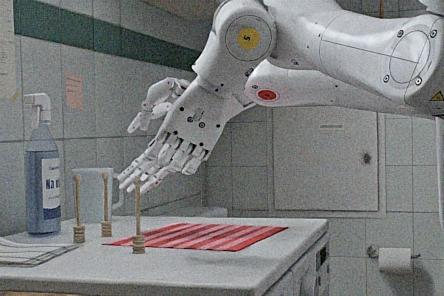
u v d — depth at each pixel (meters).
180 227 1.285
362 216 2.295
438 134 0.913
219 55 0.907
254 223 1.332
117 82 1.771
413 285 2.262
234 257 0.986
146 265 0.942
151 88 0.990
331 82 1.124
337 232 2.324
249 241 1.110
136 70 1.886
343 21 0.793
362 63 0.731
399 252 2.174
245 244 1.082
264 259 0.966
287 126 2.343
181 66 2.224
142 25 1.928
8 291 0.814
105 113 1.704
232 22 0.885
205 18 2.234
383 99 1.128
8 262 0.958
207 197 2.447
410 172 2.250
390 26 0.707
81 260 0.989
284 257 0.981
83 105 1.598
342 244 2.321
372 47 0.720
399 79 0.666
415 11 2.887
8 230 1.311
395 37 0.687
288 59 0.900
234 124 2.408
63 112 1.512
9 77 1.318
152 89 0.989
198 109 0.959
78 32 1.578
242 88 0.944
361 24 0.764
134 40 1.875
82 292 0.867
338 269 2.329
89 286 0.864
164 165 1.021
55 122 1.479
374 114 2.261
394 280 2.279
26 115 1.373
